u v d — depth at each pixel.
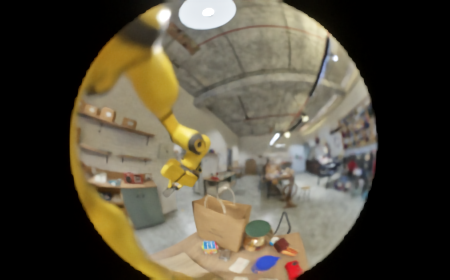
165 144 1.385
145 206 0.512
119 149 0.483
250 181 3.998
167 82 0.107
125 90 0.401
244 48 0.697
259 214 1.171
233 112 3.215
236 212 0.278
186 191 2.450
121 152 0.517
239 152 6.709
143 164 0.891
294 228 0.367
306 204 0.778
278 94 1.818
